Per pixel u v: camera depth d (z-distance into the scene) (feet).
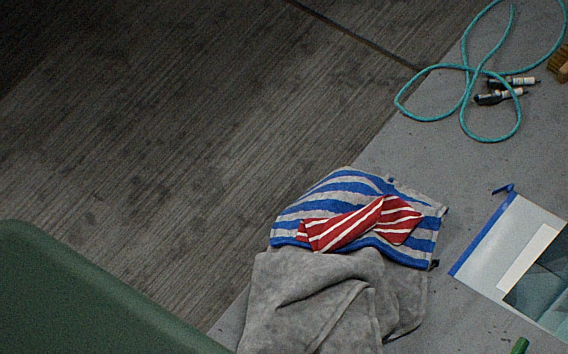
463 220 6.502
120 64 10.790
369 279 6.145
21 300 3.132
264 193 10.188
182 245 9.985
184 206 10.146
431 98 6.847
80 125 10.515
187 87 10.671
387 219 6.435
